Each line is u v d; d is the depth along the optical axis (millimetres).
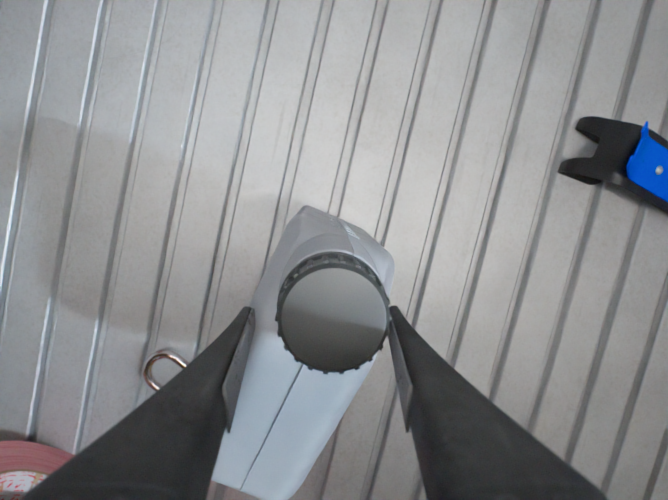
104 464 108
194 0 403
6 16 401
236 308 433
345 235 239
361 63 412
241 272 430
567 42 415
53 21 413
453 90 417
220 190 421
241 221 425
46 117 411
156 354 419
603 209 432
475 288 437
